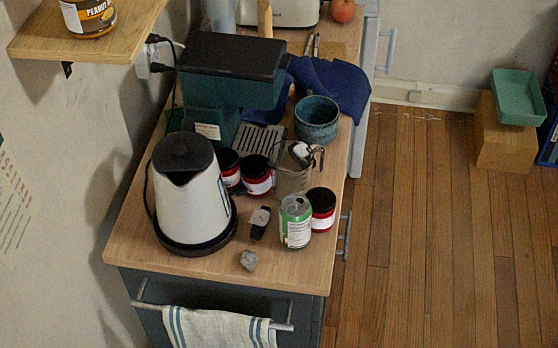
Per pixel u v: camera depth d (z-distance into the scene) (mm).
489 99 2594
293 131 1444
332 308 2129
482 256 2254
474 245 2289
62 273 1143
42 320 1075
